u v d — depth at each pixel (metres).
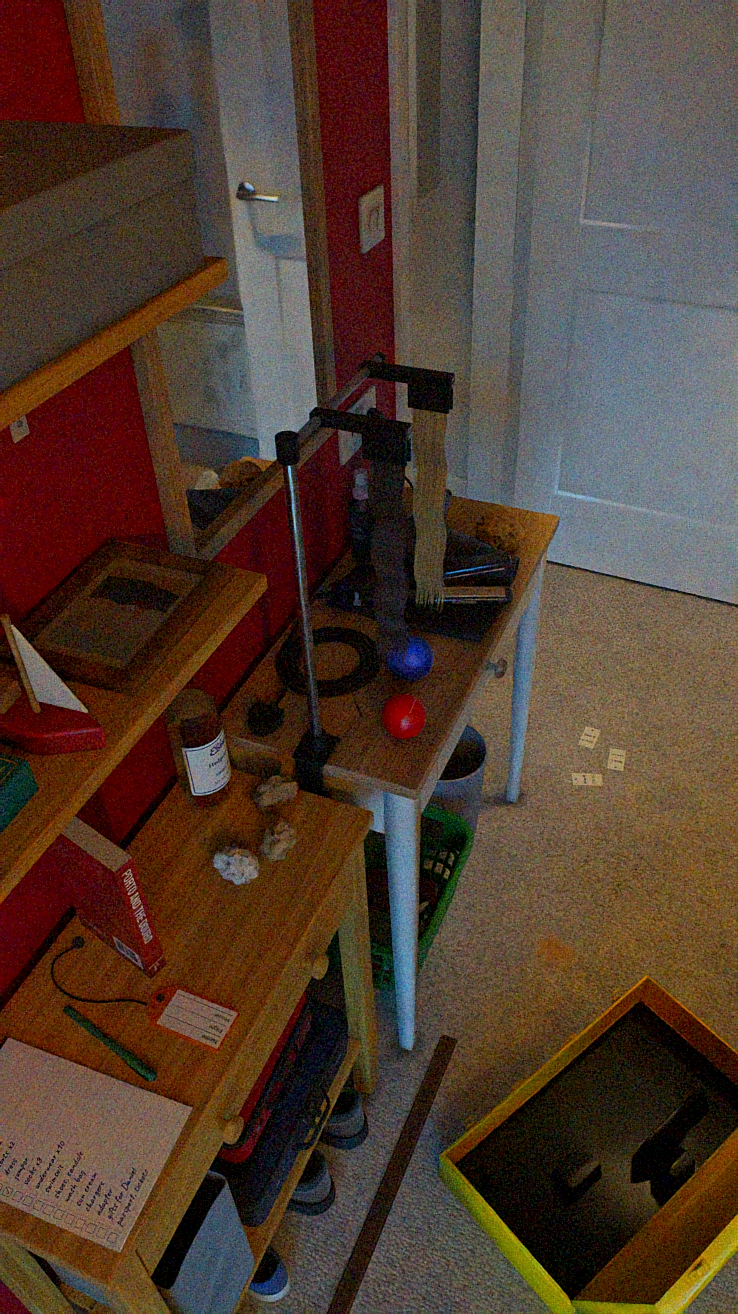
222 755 1.269
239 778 1.354
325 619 1.588
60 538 1.038
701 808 2.244
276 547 1.527
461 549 1.620
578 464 2.754
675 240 2.278
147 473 1.158
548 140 2.263
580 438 2.702
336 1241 1.568
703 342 2.397
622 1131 1.688
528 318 2.552
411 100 2.331
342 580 1.590
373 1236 1.570
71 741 0.855
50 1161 0.958
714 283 2.299
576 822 2.225
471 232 2.642
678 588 2.857
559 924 2.019
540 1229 1.571
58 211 0.649
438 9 2.315
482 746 2.090
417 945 1.628
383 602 1.250
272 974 1.119
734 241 2.225
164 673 0.945
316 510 1.633
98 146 0.731
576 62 2.136
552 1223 1.577
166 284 0.787
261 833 1.278
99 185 0.680
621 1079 1.760
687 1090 1.739
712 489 2.625
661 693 2.544
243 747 1.394
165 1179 0.947
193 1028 1.066
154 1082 1.023
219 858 1.204
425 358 2.934
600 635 2.733
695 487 2.642
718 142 2.116
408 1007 1.715
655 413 2.564
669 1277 1.301
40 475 0.985
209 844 1.266
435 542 1.349
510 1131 1.695
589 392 2.608
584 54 2.120
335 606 1.607
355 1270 1.532
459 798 2.044
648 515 2.754
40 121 0.867
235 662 1.490
